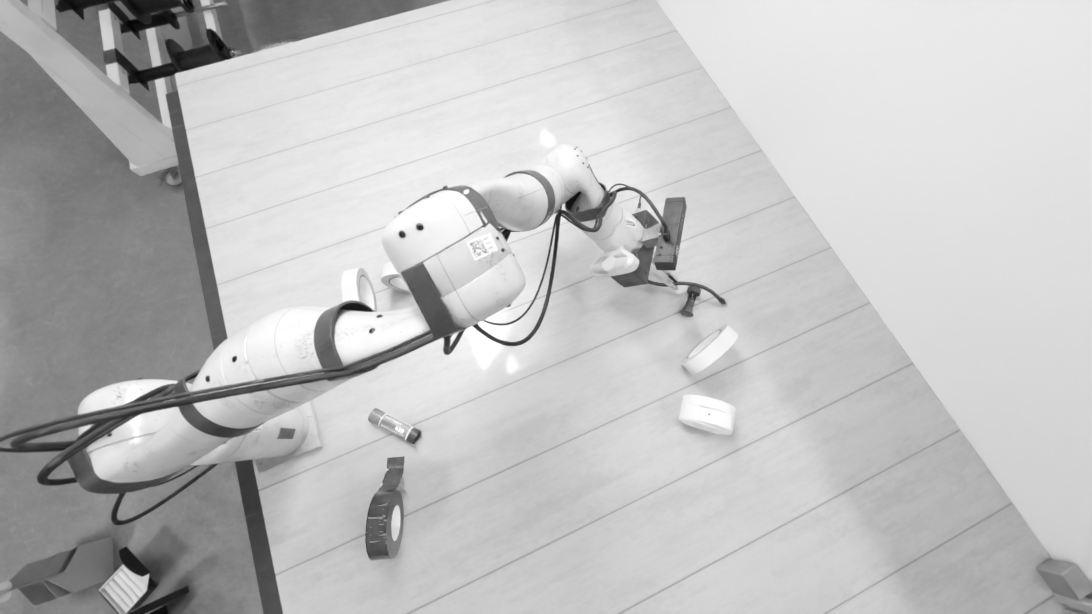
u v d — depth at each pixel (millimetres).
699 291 817
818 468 740
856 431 762
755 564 688
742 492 723
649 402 768
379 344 341
